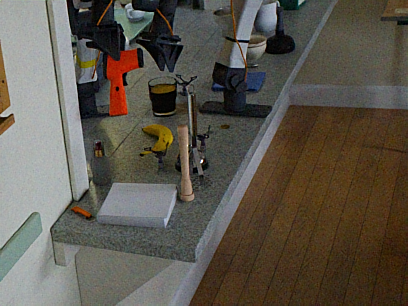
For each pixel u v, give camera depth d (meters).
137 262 1.926
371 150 3.819
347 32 4.139
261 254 3.181
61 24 1.801
